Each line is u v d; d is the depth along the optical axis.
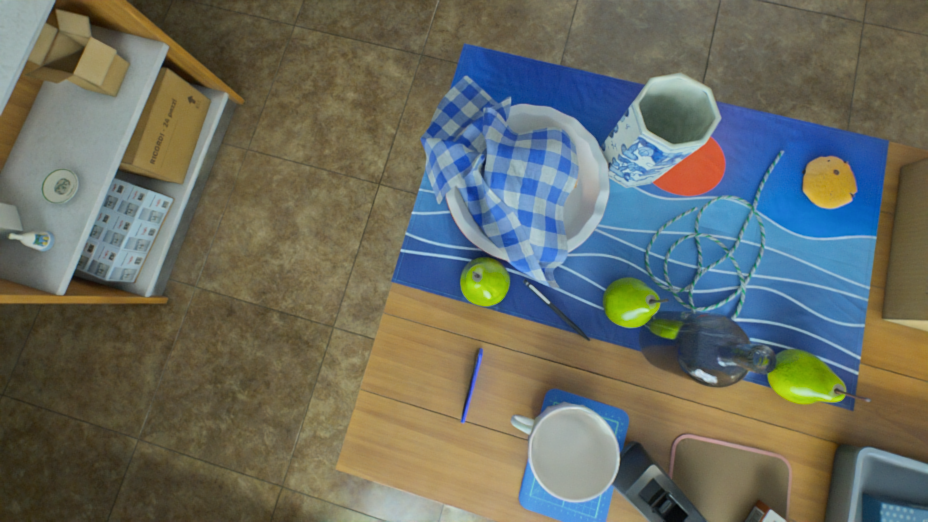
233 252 1.515
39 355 1.480
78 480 1.406
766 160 0.597
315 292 1.480
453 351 0.571
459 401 0.560
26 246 1.136
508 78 0.632
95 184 1.158
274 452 1.397
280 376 1.437
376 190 1.532
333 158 1.559
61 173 1.154
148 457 1.410
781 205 0.585
